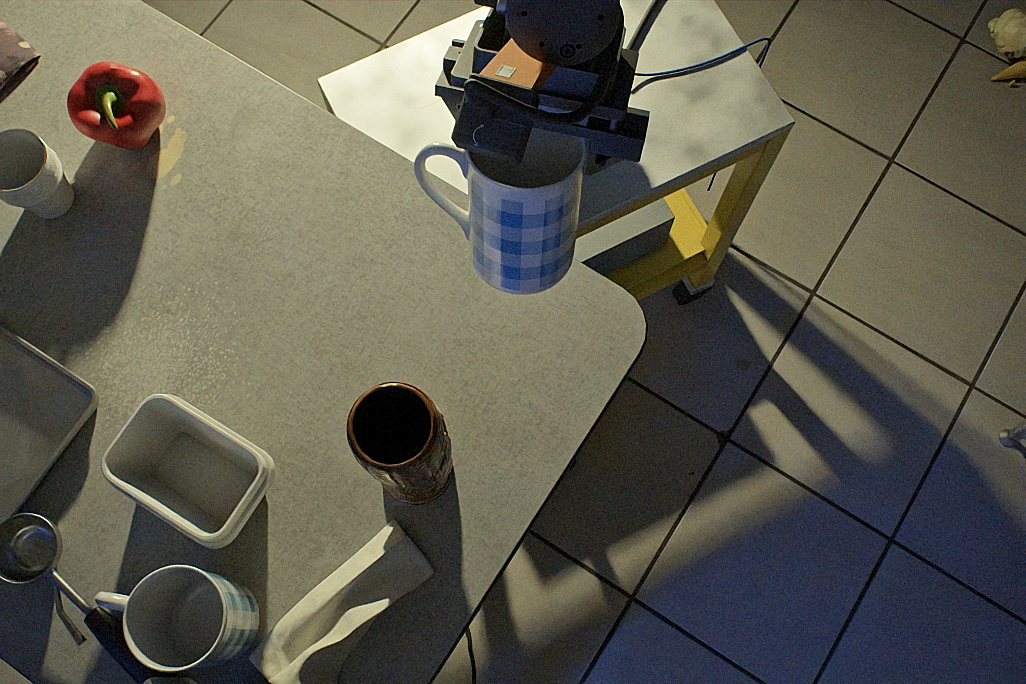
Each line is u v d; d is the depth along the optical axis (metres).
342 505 0.849
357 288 0.907
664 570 1.543
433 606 0.824
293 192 0.935
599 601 1.531
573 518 1.568
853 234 1.709
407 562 0.823
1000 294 1.676
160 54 0.981
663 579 1.539
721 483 1.583
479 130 0.490
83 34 0.988
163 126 0.957
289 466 0.859
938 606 1.525
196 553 0.837
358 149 0.948
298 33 1.832
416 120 1.104
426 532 0.842
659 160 1.089
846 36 1.825
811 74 1.802
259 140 0.952
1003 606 1.525
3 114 0.962
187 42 0.984
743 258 1.696
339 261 0.915
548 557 1.550
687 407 1.620
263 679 0.807
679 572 1.542
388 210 0.929
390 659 0.811
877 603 1.527
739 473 1.588
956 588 1.533
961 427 1.608
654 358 1.645
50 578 0.807
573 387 0.878
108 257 0.917
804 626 1.518
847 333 1.656
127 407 0.875
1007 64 1.808
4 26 0.982
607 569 1.544
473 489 0.852
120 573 0.832
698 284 1.570
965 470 1.587
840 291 1.678
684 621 1.521
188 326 0.897
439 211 0.929
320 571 0.832
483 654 1.508
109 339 0.893
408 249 0.918
